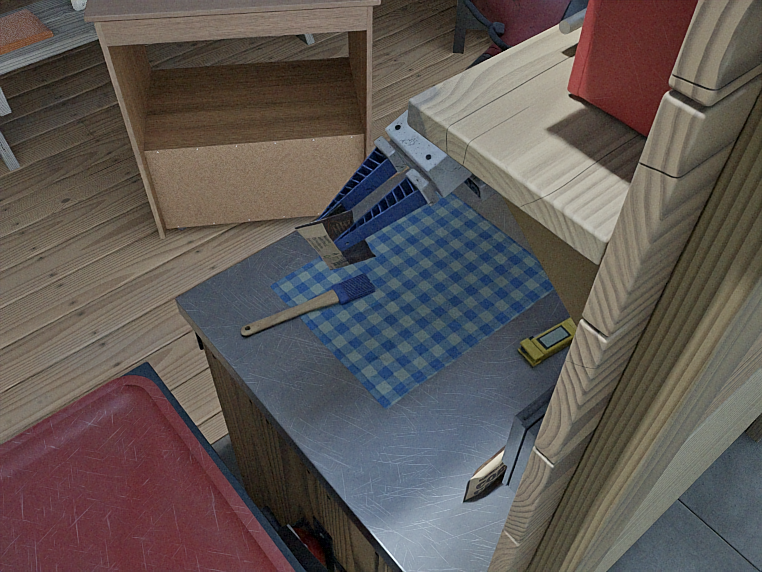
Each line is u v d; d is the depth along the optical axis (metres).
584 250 0.350
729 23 0.240
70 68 3.019
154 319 2.197
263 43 3.178
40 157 2.659
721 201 0.326
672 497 1.580
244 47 3.145
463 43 3.111
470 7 0.763
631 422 0.458
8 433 1.943
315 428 0.964
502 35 0.759
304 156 2.230
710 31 0.247
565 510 0.583
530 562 0.692
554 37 0.445
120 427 0.955
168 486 0.904
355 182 0.790
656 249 0.327
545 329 1.077
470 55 3.141
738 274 0.338
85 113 2.829
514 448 0.690
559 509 0.590
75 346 2.127
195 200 2.299
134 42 1.818
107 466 0.919
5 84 2.940
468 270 1.147
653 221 0.308
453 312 1.092
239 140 2.167
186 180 2.233
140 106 2.154
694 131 0.271
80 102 2.874
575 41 0.443
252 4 1.802
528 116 0.394
